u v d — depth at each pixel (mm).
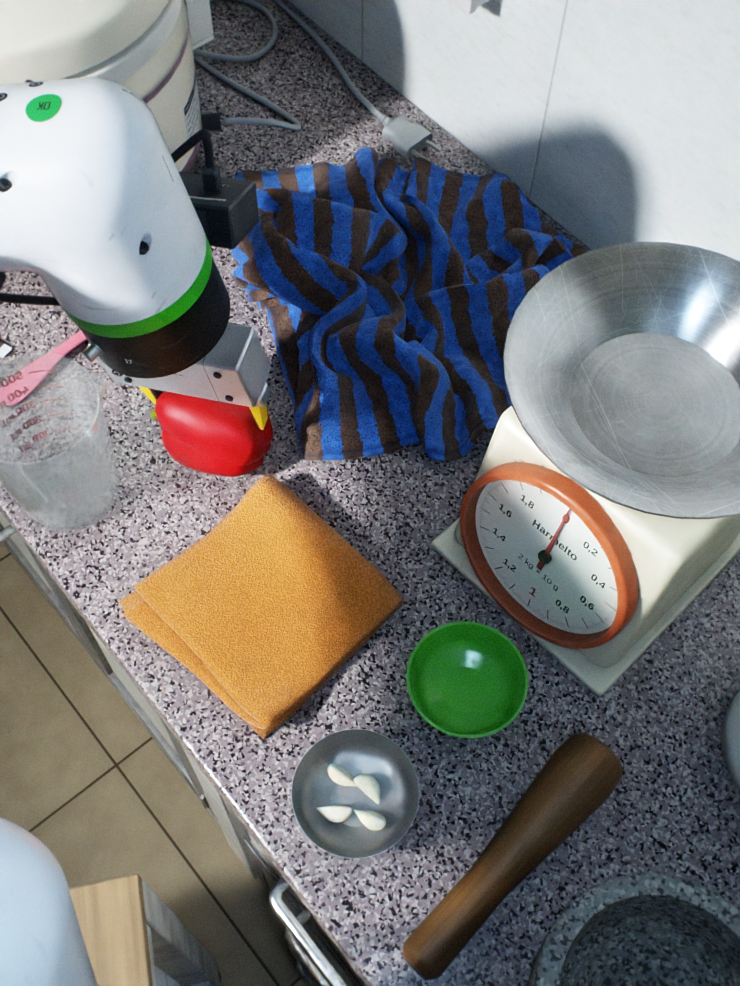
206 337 730
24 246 617
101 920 920
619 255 735
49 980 347
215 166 768
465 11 920
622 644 782
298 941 864
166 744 1504
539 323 713
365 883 747
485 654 817
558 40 907
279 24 1175
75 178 588
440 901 724
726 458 696
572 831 741
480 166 1078
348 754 781
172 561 845
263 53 1146
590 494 726
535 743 796
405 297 987
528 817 733
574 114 943
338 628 817
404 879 749
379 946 728
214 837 1579
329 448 903
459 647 819
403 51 1086
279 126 1060
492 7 947
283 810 770
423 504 892
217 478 901
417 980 718
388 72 1127
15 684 1687
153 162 611
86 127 585
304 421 903
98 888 932
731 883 751
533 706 810
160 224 635
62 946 355
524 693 782
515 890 746
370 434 917
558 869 754
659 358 735
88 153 585
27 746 1640
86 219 602
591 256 732
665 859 758
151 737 1649
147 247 637
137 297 662
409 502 892
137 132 596
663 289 739
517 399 675
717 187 862
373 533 878
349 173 1047
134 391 942
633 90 873
